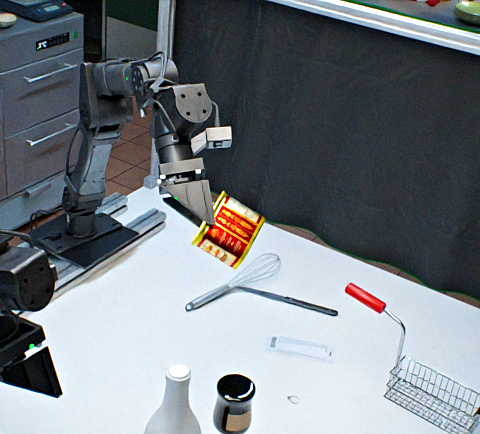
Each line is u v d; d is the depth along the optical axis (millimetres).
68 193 1694
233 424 1241
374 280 1839
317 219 1970
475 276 1794
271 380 1506
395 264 1891
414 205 1800
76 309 1631
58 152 3353
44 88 3146
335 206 1903
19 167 3176
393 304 1764
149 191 2095
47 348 1005
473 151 1666
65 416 1375
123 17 4624
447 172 1729
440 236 1777
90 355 1515
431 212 1786
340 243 1927
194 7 1918
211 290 1737
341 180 1870
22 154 3165
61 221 1832
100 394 1428
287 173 1942
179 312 1657
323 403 1468
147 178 2099
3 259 919
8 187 3161
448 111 1674
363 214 1860
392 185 1799
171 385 1077
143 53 4648
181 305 1679
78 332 1569
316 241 3545
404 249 1860
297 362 1559
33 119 3151
